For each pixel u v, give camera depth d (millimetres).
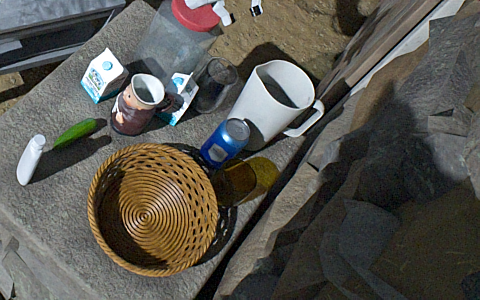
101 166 1439
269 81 1608
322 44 2741
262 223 1488
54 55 2102
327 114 1925
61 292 1475
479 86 1012
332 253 957
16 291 1626
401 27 1702
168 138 1597
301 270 1024
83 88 1613
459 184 822
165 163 1522
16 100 2227
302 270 1023
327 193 1208
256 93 1525
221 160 1542
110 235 1421
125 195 1479
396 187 948
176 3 1539
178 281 1408
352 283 915
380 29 2057
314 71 2646
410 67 1480
